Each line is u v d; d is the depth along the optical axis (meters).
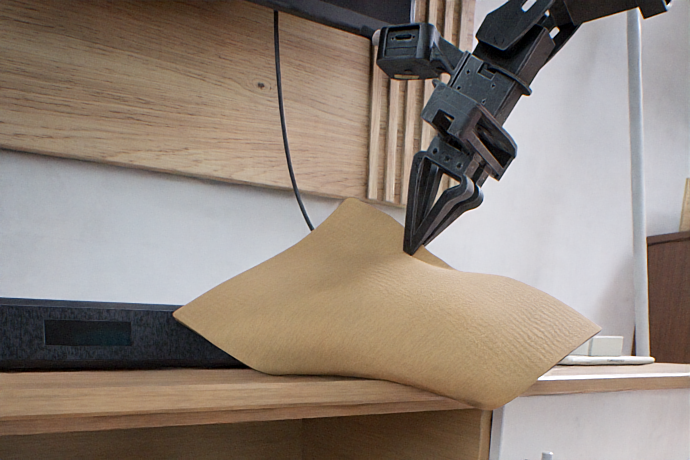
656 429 0.664
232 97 0.744
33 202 0.687
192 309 0.488
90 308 0.465
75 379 0.404
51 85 0.648
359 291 0.433
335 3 0.679
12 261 0.688
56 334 0.456
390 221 0.508
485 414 0.556
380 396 0.447
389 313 0.416
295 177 0.804
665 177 1.230
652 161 1.201
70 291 0.724
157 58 0.694
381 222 0.513
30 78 0.637
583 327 0.415
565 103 1.058
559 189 1.090
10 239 0.683
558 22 0.427
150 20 0.683
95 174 0.713
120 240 0.741
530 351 0.398
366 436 0.742
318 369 0.451
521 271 1.082
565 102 1.058
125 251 0.746
